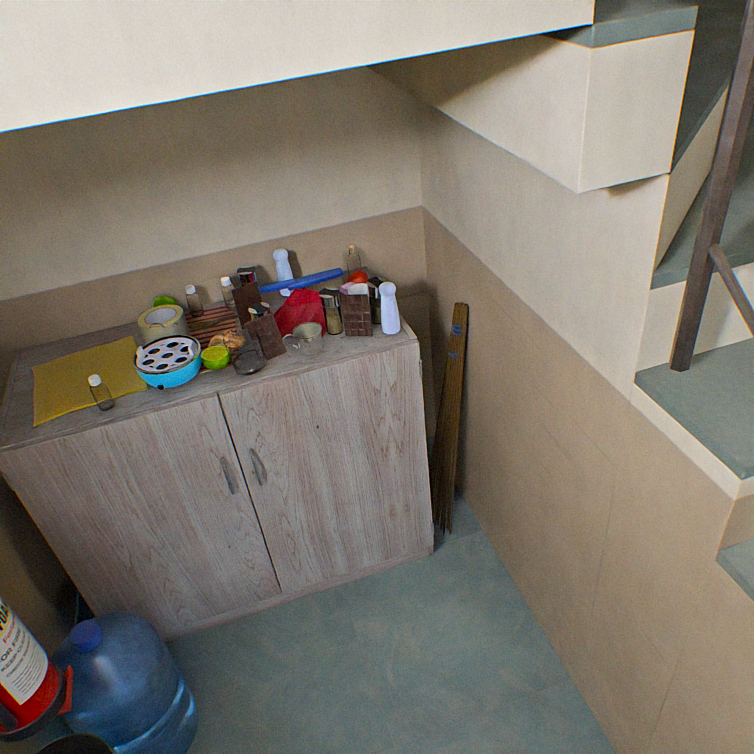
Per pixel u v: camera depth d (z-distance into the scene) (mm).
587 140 817
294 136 1678
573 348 1268
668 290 1007
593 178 851
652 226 947
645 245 974
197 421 1536
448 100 1171
